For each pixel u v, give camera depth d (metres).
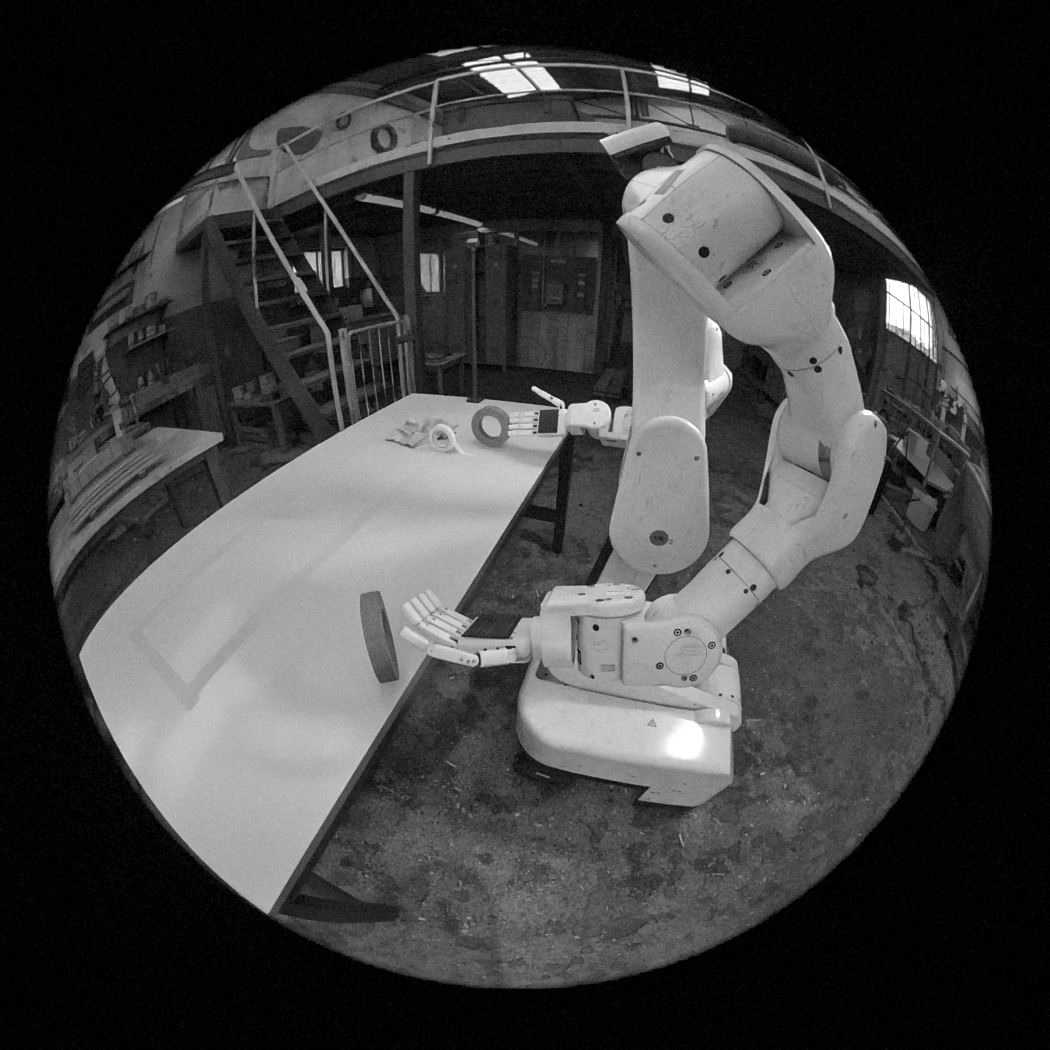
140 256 1.289
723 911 0.494
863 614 1.423
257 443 2.954
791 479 0.353
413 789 0.920
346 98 2.388
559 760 0.773
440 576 0.691
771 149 1.205
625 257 0.434
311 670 0.500
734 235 0.212
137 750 0.275
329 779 0.365
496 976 0.369
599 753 0.714
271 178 2.540
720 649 0.344
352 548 0.749
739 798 0.843
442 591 0.659
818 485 0.318
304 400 2.378
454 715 1.147
